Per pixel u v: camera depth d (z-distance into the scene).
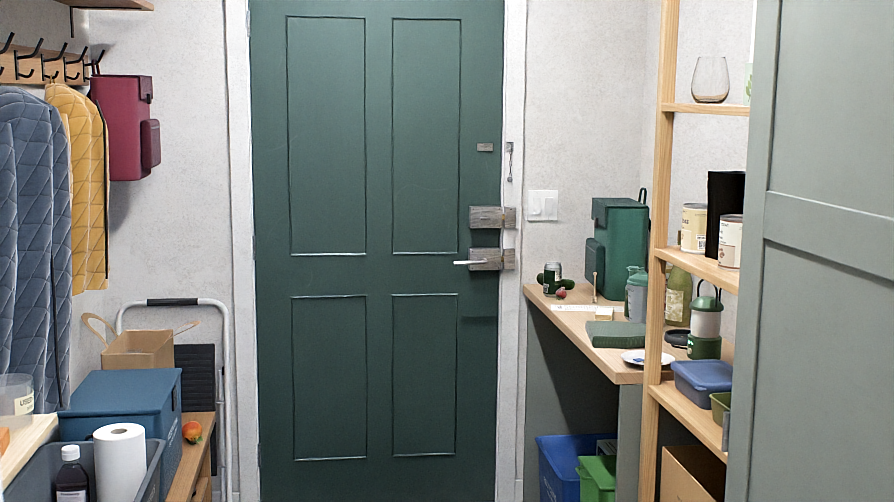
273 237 3.425
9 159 2.011
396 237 3.486
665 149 2.306
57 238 2.254
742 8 2.689
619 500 2.511
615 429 3.694
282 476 3.584
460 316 3.572
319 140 3.388
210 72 3.295
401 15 3.352
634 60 3.492
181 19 3.252
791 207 1.376
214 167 3.353
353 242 3.468
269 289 3.456
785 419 1.414
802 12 1.349
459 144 3.454
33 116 2.111
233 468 3.551
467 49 3.404
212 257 3.406
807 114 1.339
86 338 3.127
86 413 2.525
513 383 3.626
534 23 3.419
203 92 3.304
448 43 3.391
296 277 3.462
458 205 3.492
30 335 2.111
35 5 2.611
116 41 3.236
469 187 3.491
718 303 2.541
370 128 3.405
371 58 3.364
